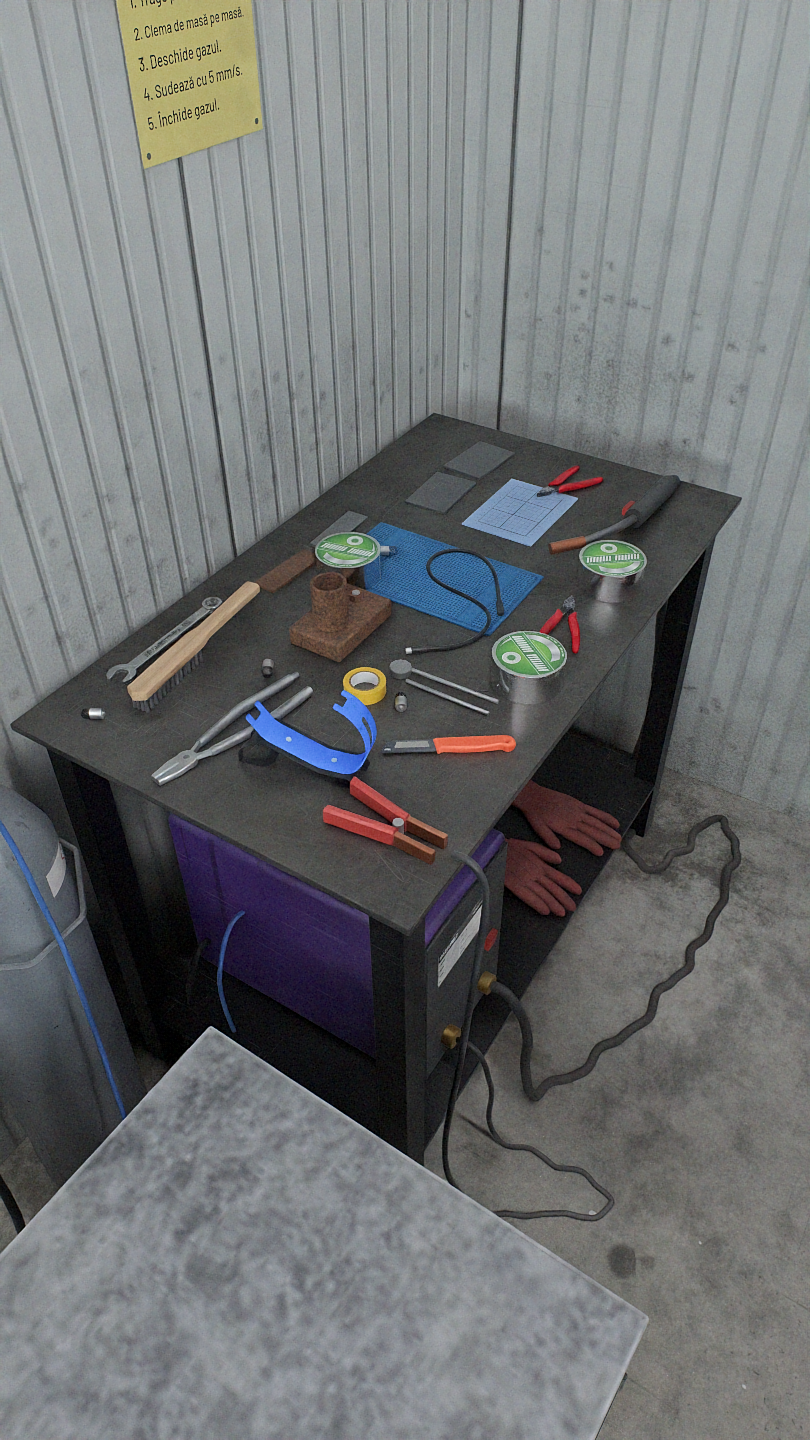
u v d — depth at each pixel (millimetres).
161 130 1300
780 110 1601
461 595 1594
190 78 1310
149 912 1920
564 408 2106
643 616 1561
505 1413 885
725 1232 1710
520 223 1932
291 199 1555
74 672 1520
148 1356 919
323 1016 1745
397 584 1624
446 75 1777
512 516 1773
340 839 1233
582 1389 898
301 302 1662
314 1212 1011
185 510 1602
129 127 1261
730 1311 1622
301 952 1650
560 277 1950
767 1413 1520
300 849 1222
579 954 2120
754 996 2044
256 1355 919
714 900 2221
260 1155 1054
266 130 1460
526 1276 967
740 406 1905
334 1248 986
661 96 1680
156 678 1400
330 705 1414
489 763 1328
